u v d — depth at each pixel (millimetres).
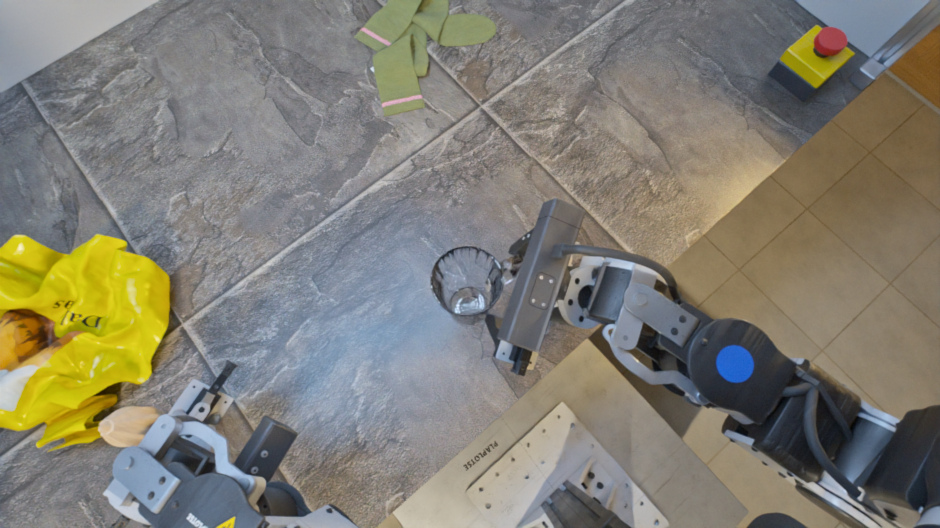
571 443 832
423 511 812
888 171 1514
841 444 375
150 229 687
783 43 772
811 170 1517
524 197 696
